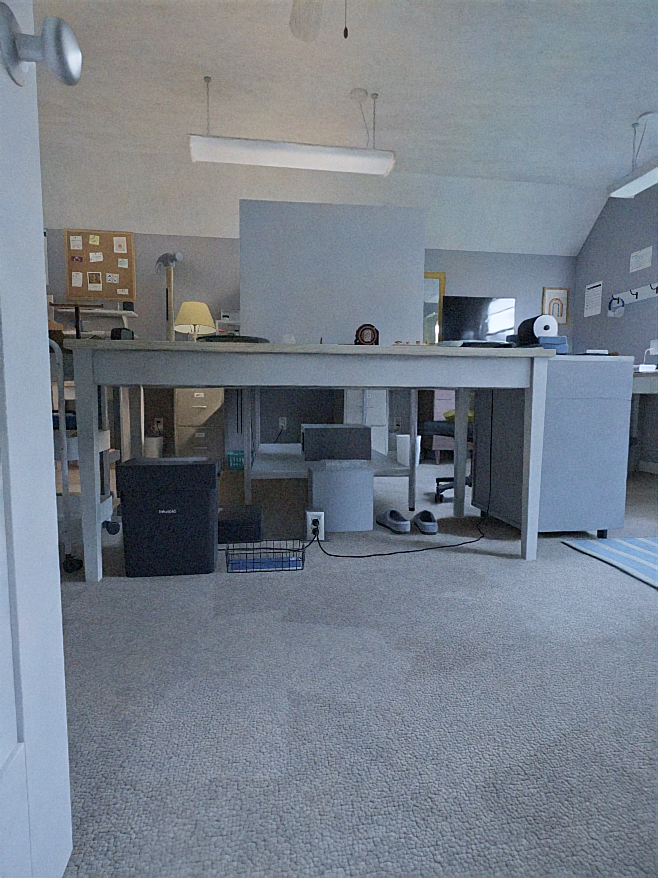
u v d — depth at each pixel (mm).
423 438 4325
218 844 621
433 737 818
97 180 3690
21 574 470
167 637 1155
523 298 4597
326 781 723
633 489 3077
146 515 1515
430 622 1238
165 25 2352
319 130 3269
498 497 2139
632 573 1577
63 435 1545
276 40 2447
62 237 3952
